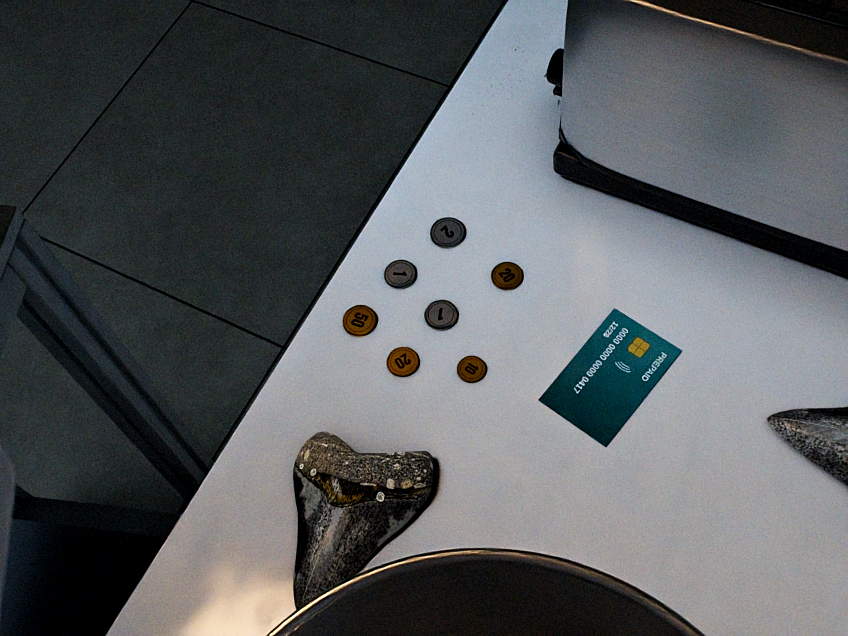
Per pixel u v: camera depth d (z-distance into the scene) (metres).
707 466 0.660
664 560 0.636
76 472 1.694
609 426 0.681
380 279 0.758
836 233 0.668
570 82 0.691
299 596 0.647
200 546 0.678
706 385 0.687
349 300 0.752
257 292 1.815
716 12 0.590
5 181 2.009
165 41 2.134
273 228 1.876
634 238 0.747
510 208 0.773
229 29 2.128
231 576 0.666
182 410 1.723
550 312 0.727
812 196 0.650
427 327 0.734
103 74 2.112
